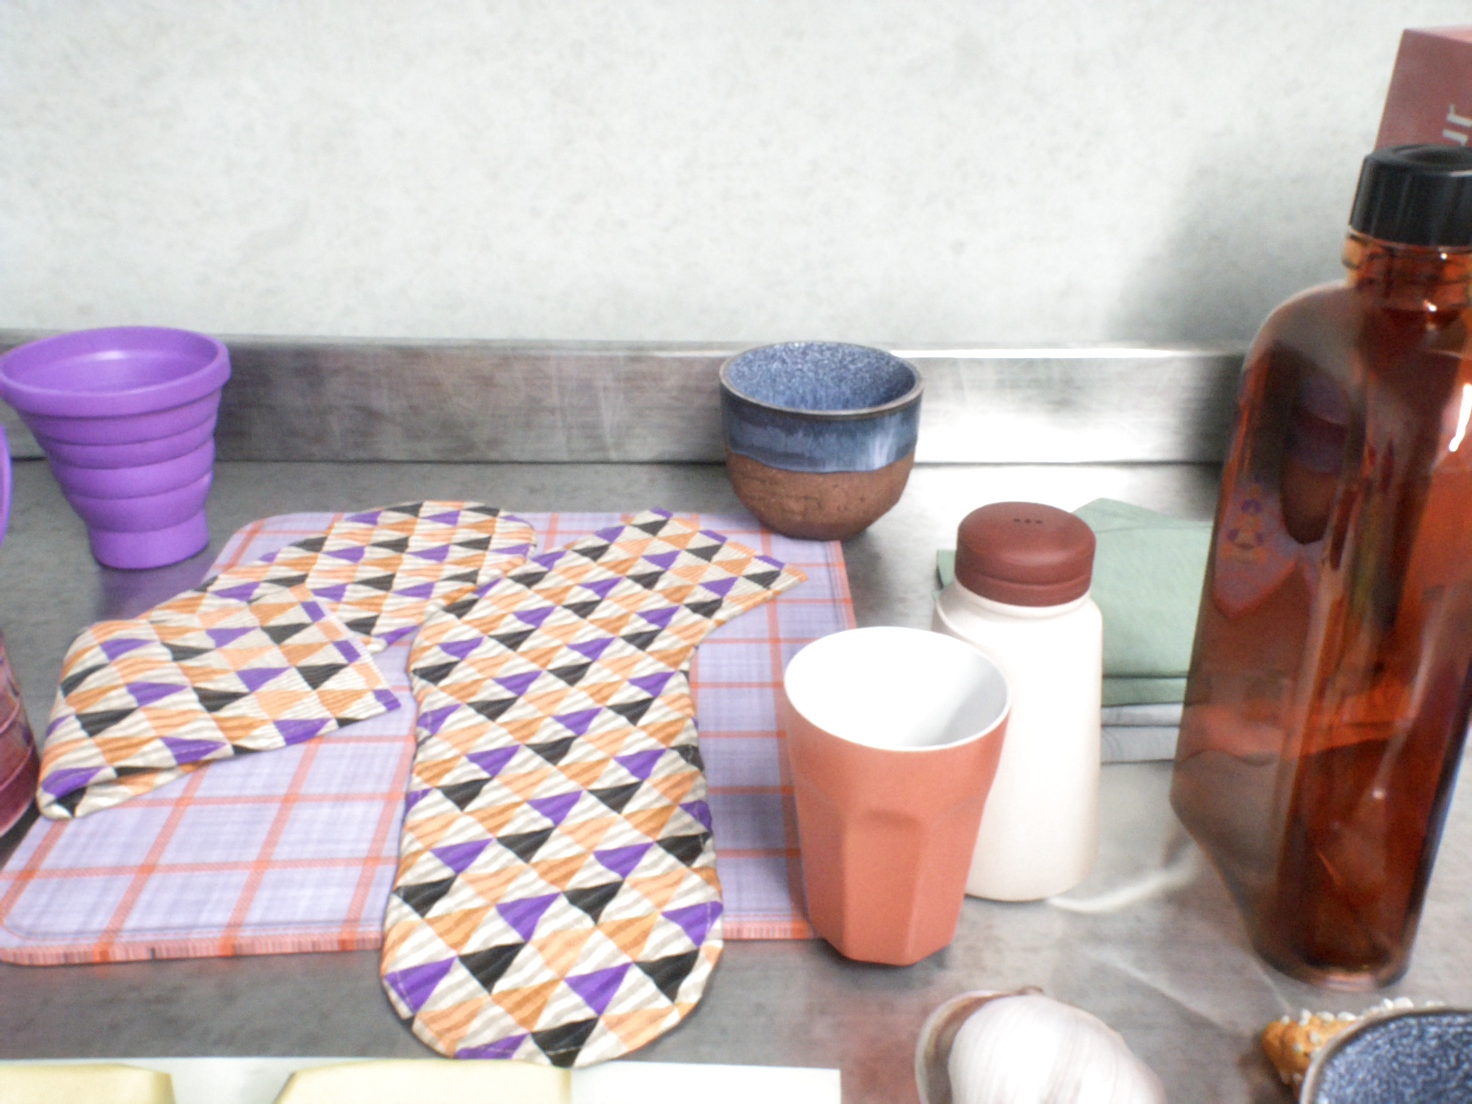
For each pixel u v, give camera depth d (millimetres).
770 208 706
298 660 519
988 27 675
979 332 738
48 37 664
